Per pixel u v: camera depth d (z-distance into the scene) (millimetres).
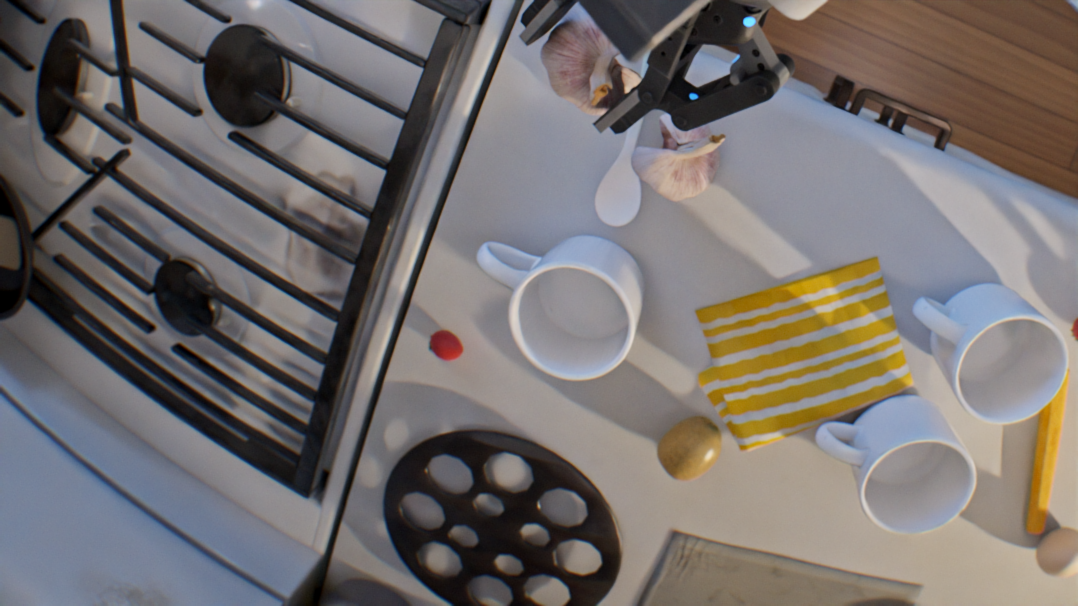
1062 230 605
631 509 597
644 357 602
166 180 622
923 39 1523
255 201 576
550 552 579
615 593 594
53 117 601
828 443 527
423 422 600
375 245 574
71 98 580
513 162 607
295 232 575
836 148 608
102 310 617
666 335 603
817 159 607
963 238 605
